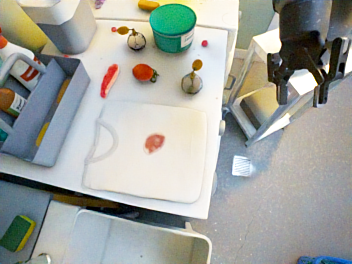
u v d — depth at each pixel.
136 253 0.845
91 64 0.700
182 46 0.661
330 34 0.722
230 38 0.789
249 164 1.523
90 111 0.629
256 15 1.447
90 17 0.696
